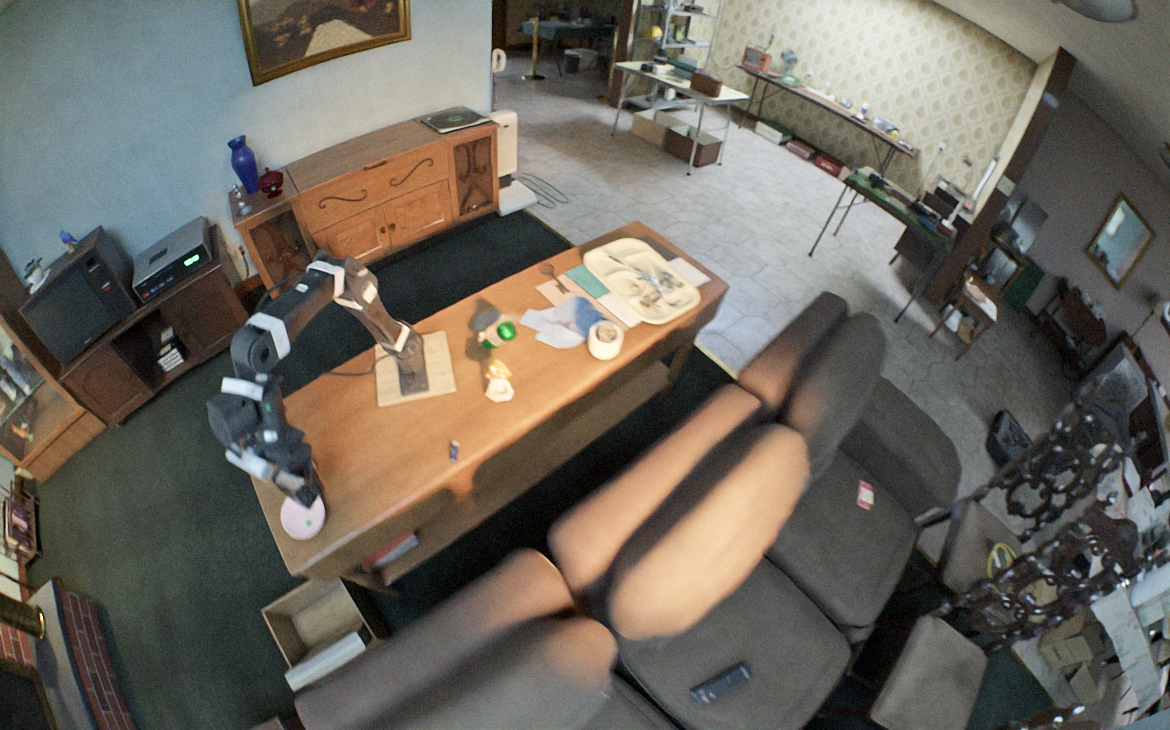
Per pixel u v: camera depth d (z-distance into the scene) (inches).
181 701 32.38
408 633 21.68
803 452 30.13
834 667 35.17
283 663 42.82
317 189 68.96
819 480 49.96
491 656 21.16
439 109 92.50
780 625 38.60
